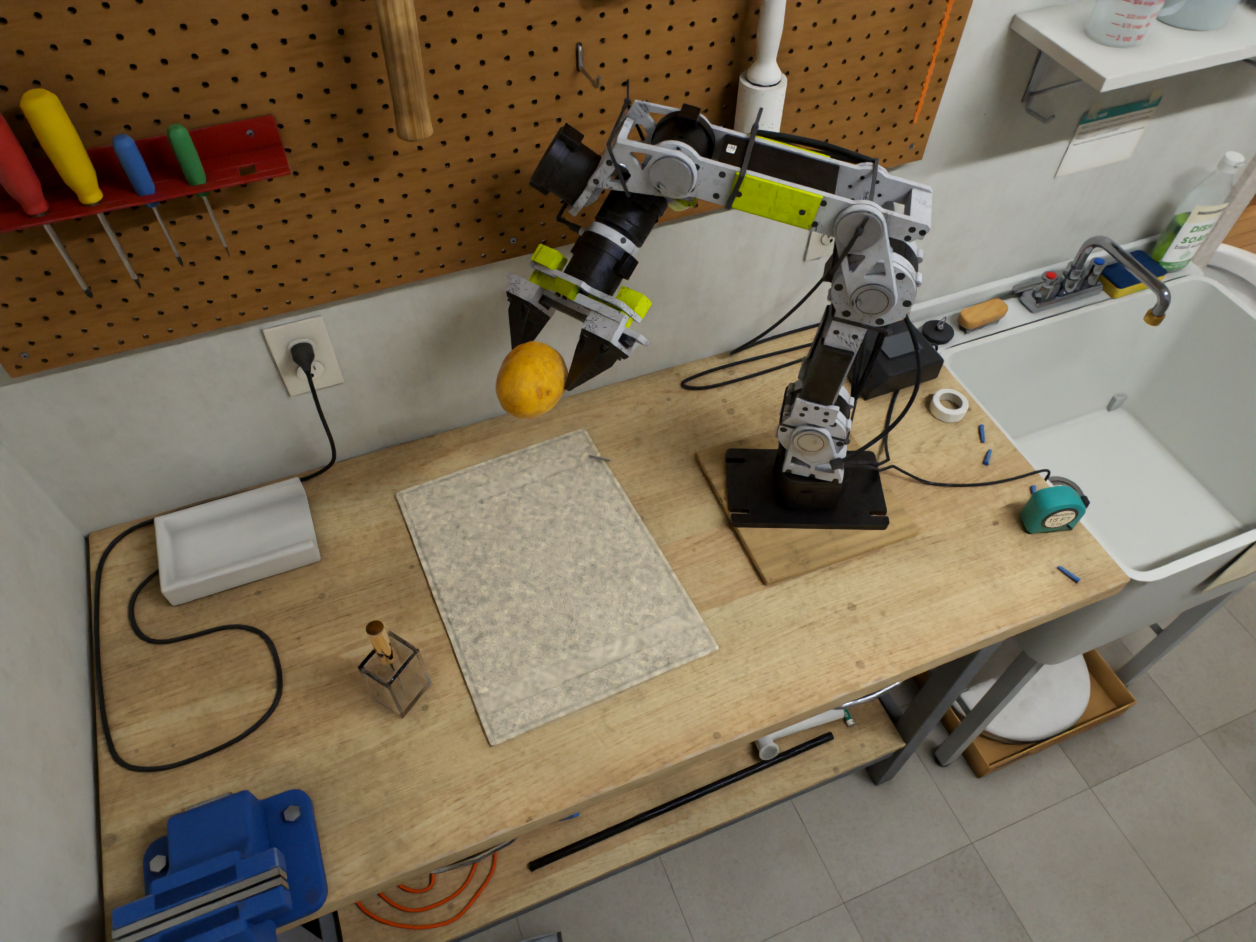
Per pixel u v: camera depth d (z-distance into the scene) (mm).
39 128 708
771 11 886
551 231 1041
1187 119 1377
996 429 1276
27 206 753
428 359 1151
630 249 887
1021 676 1506
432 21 807
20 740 838
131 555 1125
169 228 860
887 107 1094
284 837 903
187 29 736
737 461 1215
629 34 890
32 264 836
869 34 1003
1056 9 1094
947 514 1182
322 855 906
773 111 958
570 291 874
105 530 1148
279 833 906
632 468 1223
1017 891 1728
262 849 863
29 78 719
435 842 916
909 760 1886
